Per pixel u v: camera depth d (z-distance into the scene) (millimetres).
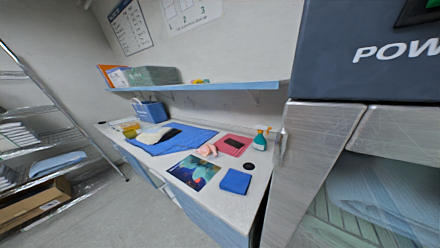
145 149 793
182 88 634
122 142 917
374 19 71
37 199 959
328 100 115
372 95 86
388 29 70
